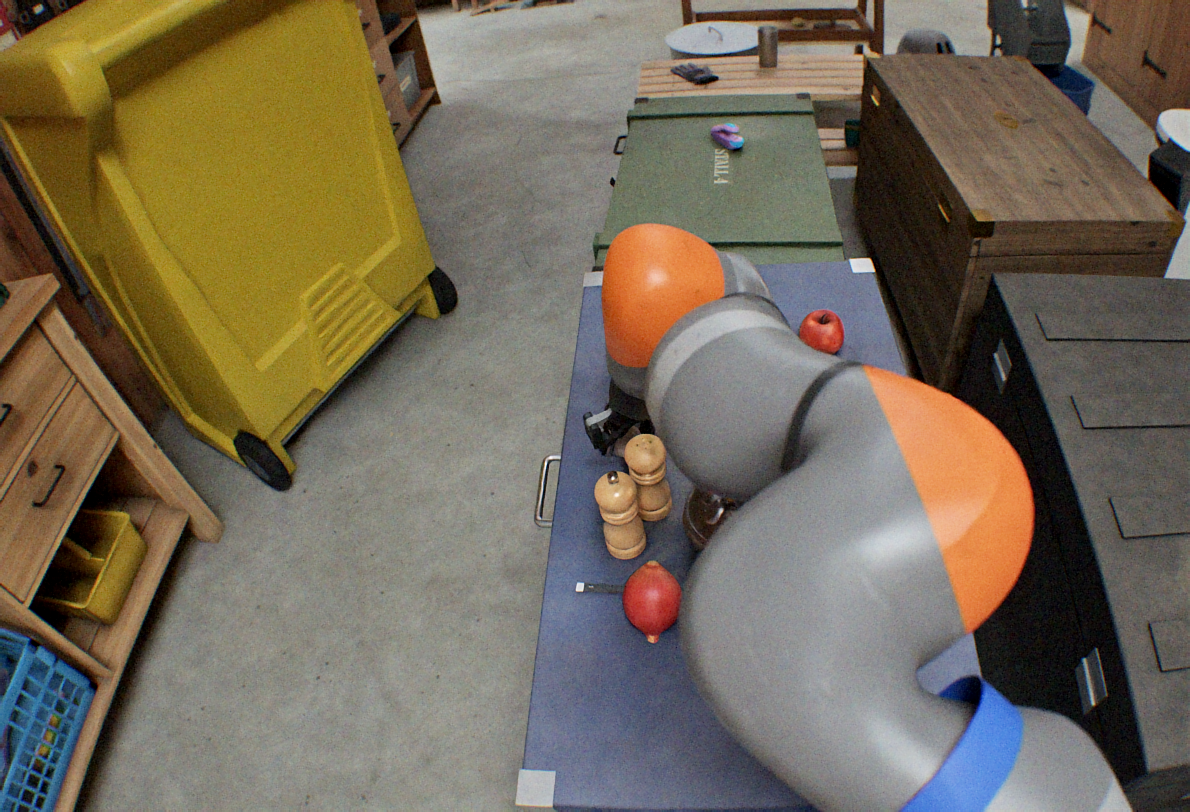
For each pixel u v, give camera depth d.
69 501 1.271
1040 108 1.594
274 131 1.503
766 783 0.689
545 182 2.846
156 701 1.457
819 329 1.070
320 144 1.637
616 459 1.023
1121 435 0.940
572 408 1.102
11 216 1.522
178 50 1.210
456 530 1.729
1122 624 0.746
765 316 0.544
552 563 0.918
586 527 0.950
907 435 0.366
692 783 0.701
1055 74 2.418
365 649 1.525
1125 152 2.608
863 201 2.156
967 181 1.373
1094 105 2.938
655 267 0.647
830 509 0.350
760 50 2.308
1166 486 0.865
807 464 0.393
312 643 1.546
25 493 1.150
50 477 1.222
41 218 1.578
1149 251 1.278
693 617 0.370
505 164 3.009
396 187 1.896
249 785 1.307
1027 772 0.295
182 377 1.786
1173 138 1.379
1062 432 0.964
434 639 1.528
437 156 3.173
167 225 1.334
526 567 1.634
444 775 1.308
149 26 1.036
